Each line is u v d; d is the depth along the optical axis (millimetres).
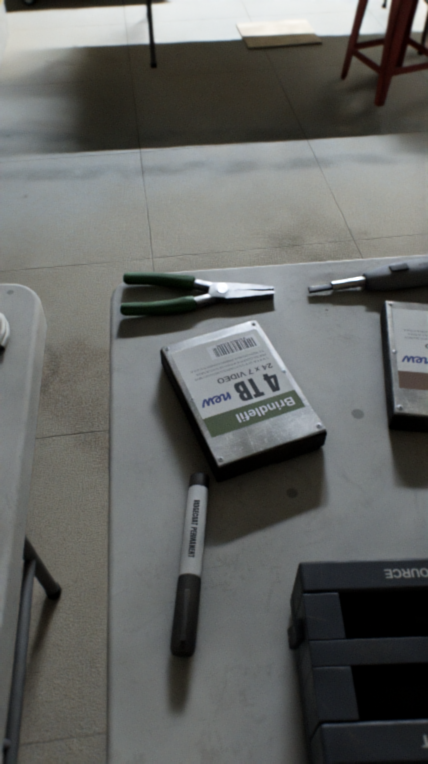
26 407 574
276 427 523
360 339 627
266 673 420
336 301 665
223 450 508
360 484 516
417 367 566
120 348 620
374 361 607
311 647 366
